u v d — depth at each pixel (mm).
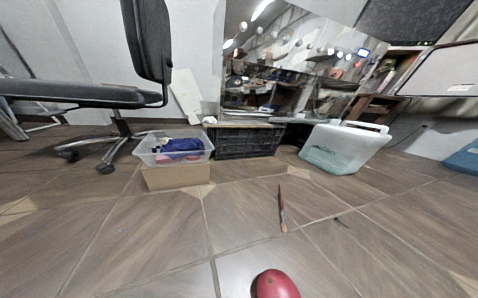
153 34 444
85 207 403
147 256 295
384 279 289
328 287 269
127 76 1225
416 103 1087
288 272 288
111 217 378
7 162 593
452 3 774
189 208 430
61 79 1028
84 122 1248
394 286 279
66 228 339
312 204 491
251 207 455
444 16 808
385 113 1105
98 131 1119
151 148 511
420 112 1112
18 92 400
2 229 325
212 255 309
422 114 1144
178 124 1627
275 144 843
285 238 360
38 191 448
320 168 786
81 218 368
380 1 827
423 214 487
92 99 446
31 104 1147
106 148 812
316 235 375
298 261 309
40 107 1100
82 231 335
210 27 1189
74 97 434
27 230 327
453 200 586
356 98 974
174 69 1299
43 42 895
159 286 251
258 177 640
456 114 947
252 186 566
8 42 920
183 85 1374
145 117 1492
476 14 870
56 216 368
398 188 641
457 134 1005
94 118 1253
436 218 473
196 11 1101
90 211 391
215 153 730
